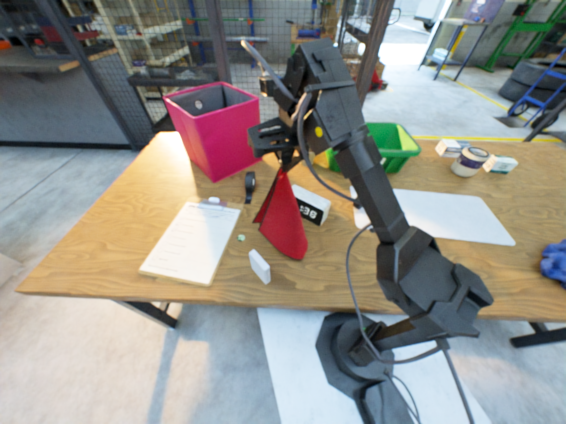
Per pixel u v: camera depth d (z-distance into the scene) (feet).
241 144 2.691
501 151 3.331
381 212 0.768
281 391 1.633
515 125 9.790
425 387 1.651
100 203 2.497
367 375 1.498
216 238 2.131
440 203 2.498
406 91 13.155
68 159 7.774
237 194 2.613
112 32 9.484
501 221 2.315
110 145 8.114
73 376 3.403
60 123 7.425
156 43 12.000
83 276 1.859
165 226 2.255
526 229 2.238
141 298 1.746
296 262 1.959
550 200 2.550
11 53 6.458
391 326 1.249
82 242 2.110
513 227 2.257
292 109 0.911
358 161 0.731
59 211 5.943
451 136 9.072
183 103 2.730
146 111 7.446
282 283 1.818
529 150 3.354
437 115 10.614
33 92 6.637
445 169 2.990
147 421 3.049
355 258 1.990
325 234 2.186
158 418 3.071
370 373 1.506
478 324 3.948
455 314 0.701
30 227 5.539
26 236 5.337
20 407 3.148
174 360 3.553
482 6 12.854
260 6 15.467
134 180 2.801
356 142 0.727
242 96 2.716
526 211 2.422
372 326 1.553
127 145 8.075
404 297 0.747
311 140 0.754
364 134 0.717
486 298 0.743
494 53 16.100
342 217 2.351
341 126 0.695
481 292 0.754
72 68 6.056
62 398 3.219
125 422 3.041
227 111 2.285
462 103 11.762
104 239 2.136
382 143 3.305
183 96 2.680
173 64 13.190
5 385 3.323
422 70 16.671
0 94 6.737
